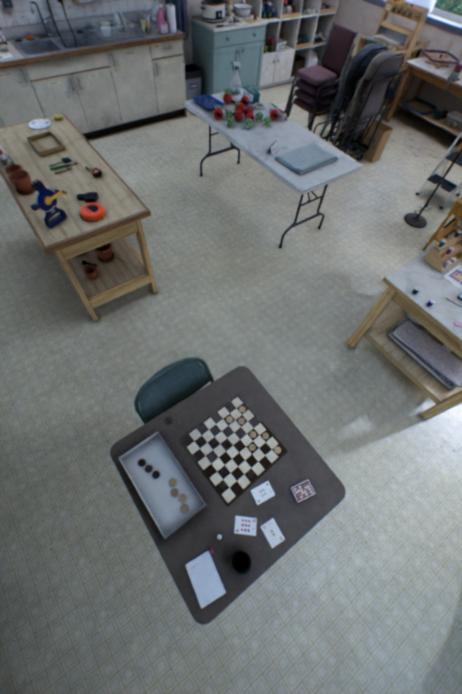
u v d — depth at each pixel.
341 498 1.304
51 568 1.696
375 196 3.704
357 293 2.875
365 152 3.996
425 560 1.810
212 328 2.583
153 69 3.808
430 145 4.456
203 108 3.060
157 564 1.733
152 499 1.259
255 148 2.711
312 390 2.340
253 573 1.153
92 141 4.003
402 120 4.831
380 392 2.362
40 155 2.249
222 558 1.172
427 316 1.772
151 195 3.472
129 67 3.650
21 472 1.938
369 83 3.155
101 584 1.672
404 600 1.706
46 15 3.330
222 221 3.304
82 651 1.529
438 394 2.080
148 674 1.500
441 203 3.709
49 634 1.554
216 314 2.660
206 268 2.934
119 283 2.457
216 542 1.198
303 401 2.291
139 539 1.790
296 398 2.300
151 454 1.349
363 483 2.016
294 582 1.724
